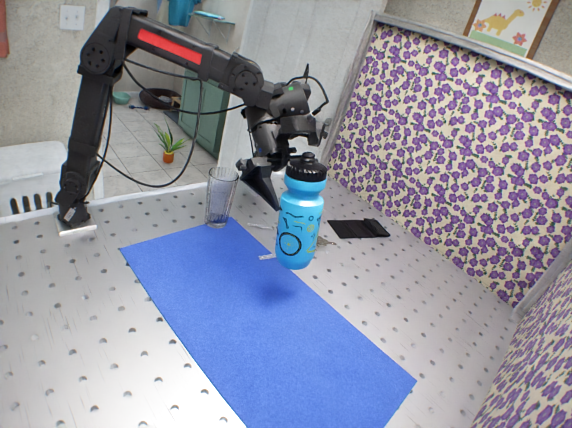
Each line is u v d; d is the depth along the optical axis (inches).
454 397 21.13
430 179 37.52
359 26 51.74
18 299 18.08
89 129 20.58
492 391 21.15
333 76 58.65
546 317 22.02
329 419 17.80
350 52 54.34
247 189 38.68
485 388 22.35
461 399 21.08
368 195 44.61
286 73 67.16
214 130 113.70
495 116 30.49
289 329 22.90
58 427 13.45
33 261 21.01
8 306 17.39
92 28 50.75
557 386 12.16
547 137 27.14
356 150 44.53
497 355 25.78
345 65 55.75
